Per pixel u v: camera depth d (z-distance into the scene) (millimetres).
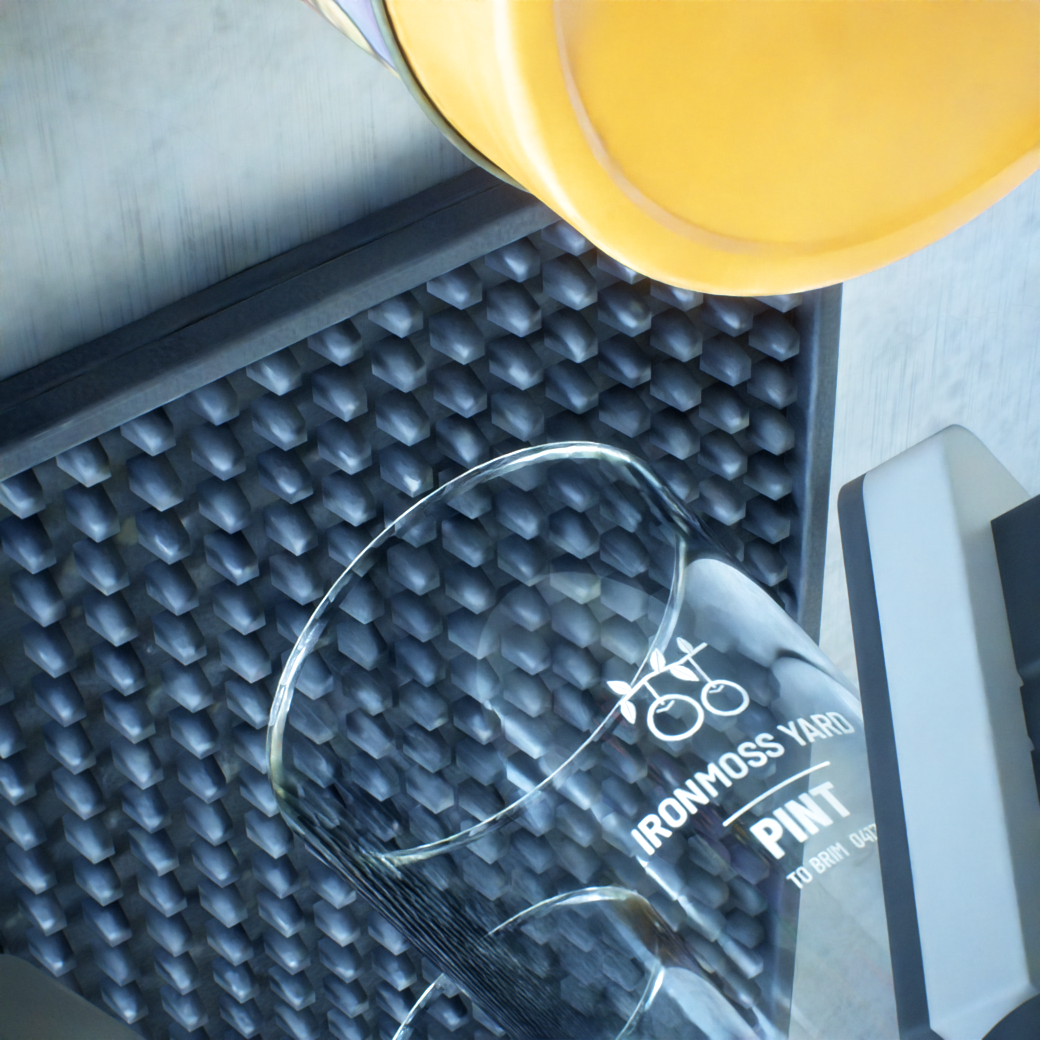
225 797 471
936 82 269
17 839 436
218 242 406
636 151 248
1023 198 524
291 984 505
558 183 244
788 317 490
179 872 475
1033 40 274
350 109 407
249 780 468
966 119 275
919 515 137
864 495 141
